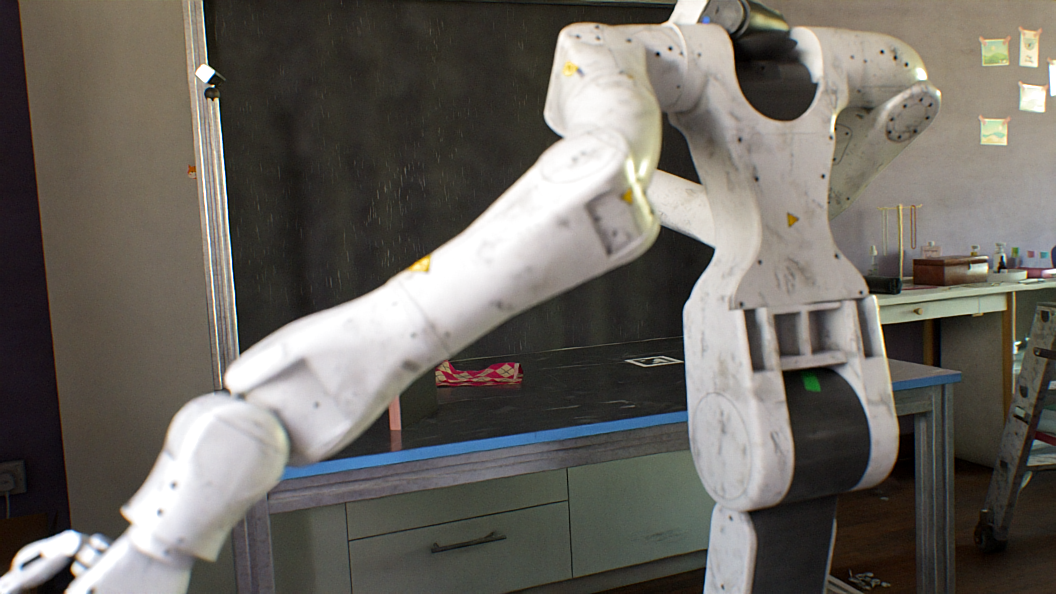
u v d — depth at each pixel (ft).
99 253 6.394
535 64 6.918
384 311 2.323
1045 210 12.822
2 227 7.904
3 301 7.942
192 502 2.119
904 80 3.691
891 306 9.956
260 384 2.267
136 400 6.547
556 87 3.060
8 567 6.578
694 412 3.602
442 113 6.699
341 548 7.193
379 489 4.244
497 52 6.802
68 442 6.393
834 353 3.445
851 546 9.113
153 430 6.603
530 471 4.505
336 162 6.444
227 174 6.187
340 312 2.347
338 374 2.284
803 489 3.339
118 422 6.510
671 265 7.432
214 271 6.092
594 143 2.464
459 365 6.617
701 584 8.387
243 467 2.169
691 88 3.341
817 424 3.303
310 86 6.342
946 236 12.134
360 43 6.448
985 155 12.314
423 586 7.477
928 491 5.476
